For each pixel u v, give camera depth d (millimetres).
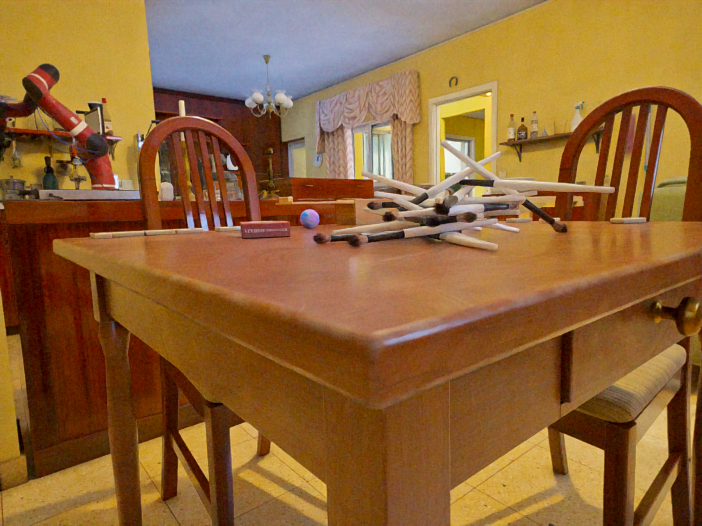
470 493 1204
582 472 1288
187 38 4987
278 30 4820
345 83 6742
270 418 288
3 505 1226
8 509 1209
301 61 5830
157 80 6521
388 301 169
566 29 4212
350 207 967
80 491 1271
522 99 4604
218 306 207
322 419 240
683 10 3538
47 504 1221
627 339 365
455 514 1125
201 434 1563
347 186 2096
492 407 255
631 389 723
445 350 143
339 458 213
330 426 216
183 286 243
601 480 1251
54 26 3314
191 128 1210
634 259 269
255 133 7979
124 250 446
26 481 1323
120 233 708
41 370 1326
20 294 1280
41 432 1339
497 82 4795
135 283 324
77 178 3146
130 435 726
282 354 164
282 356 164
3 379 1278
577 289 202
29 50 3233
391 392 129
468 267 255
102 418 1445
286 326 159
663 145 3712
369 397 127
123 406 716
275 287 207
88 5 3437
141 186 1103
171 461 1187
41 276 1313
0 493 1280
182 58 5621
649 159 1021
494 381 255
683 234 445
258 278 236
